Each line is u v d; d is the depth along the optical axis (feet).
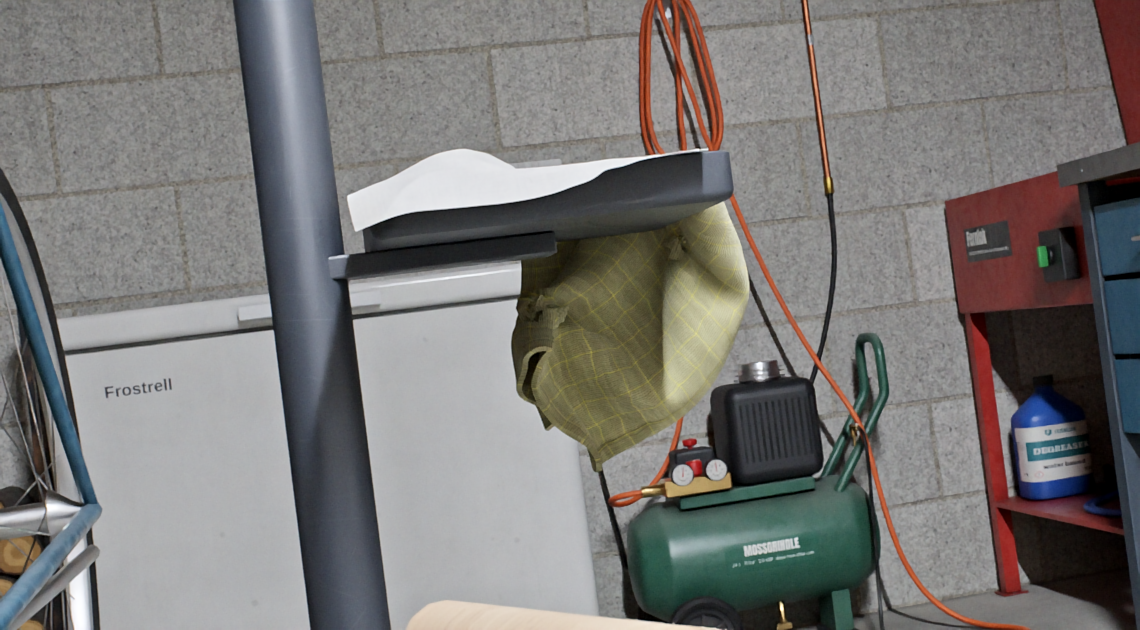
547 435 10.003
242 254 11.565
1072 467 12.228
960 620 11.437
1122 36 12.798
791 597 11.497
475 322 9.938
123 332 9.455
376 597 3.507
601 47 12.242
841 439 12.078
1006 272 11.649
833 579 11.475
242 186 11.588
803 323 12.488
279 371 3.525
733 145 12.435
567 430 3.973
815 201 12.564
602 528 12.050
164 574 9.448
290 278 3.482
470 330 9.929
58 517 4.951
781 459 11.440
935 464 12.686
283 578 9.600
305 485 3.480
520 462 9.956
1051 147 13.041
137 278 11.387
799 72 12.592
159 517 9.459
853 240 12.616
